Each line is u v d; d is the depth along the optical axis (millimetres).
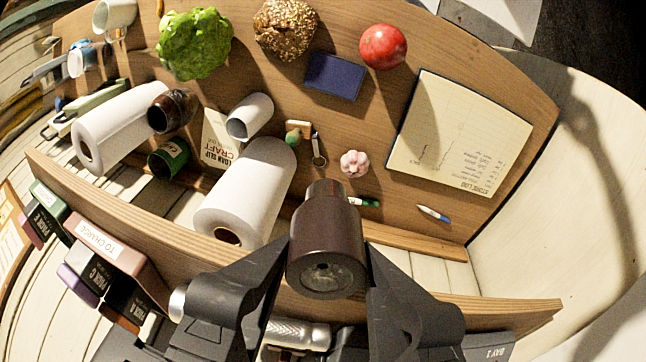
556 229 302
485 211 505
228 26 276
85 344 166
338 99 394
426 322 60
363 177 495
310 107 410
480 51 285
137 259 171
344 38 322
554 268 279
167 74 381
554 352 145
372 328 96
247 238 312
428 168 442
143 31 310
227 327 57
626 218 115
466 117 358
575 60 644
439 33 286
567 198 284
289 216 517
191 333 52
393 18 287
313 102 403
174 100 341
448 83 327
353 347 178
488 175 425
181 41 230
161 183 495
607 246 154
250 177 344
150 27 306
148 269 180
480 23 793
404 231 575
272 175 379
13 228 161
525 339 278
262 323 90
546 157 362
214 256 160
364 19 296
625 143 119
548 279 286
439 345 58
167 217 430
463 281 506
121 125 290
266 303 98
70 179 150
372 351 90
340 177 503
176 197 478
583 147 243
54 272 209
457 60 308
